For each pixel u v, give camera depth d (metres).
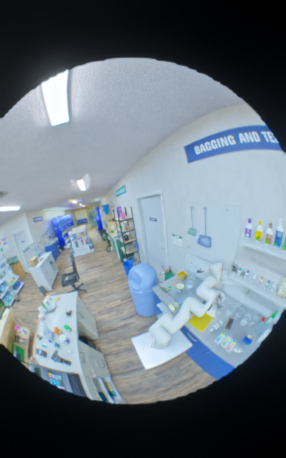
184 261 1.367
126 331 1.249
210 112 0.295
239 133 0.214
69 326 0.674
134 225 2.922
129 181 2.475
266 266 0.279
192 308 0.465
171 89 0.184
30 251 2.265
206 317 0.576
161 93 0.249
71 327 0.667
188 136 0.697
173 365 0.473
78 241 4.544
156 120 0.616
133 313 1.626
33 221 3.475
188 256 1.263
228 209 0.626
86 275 3.068
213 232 0.834
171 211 1.406
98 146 0.999
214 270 0.612
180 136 0.783
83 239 4.620
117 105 0.389
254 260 0.417
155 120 0.617
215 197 0.734
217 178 0.645
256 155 0.191
